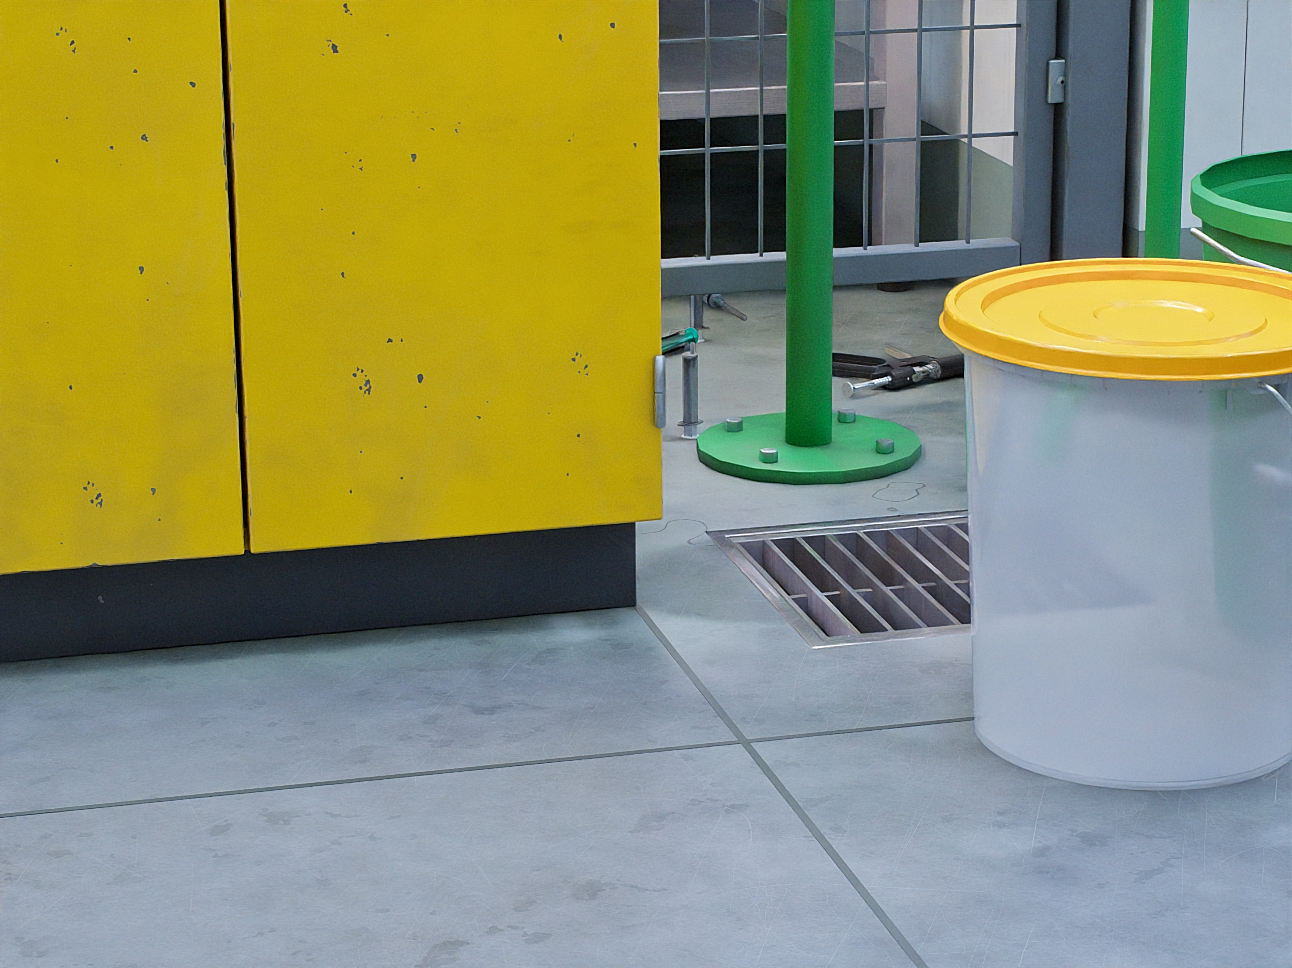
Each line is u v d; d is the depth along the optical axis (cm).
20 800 207.9
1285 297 215.2
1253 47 296.0
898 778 210.3
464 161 226.5
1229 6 294.4
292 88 222.1
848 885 193.6
